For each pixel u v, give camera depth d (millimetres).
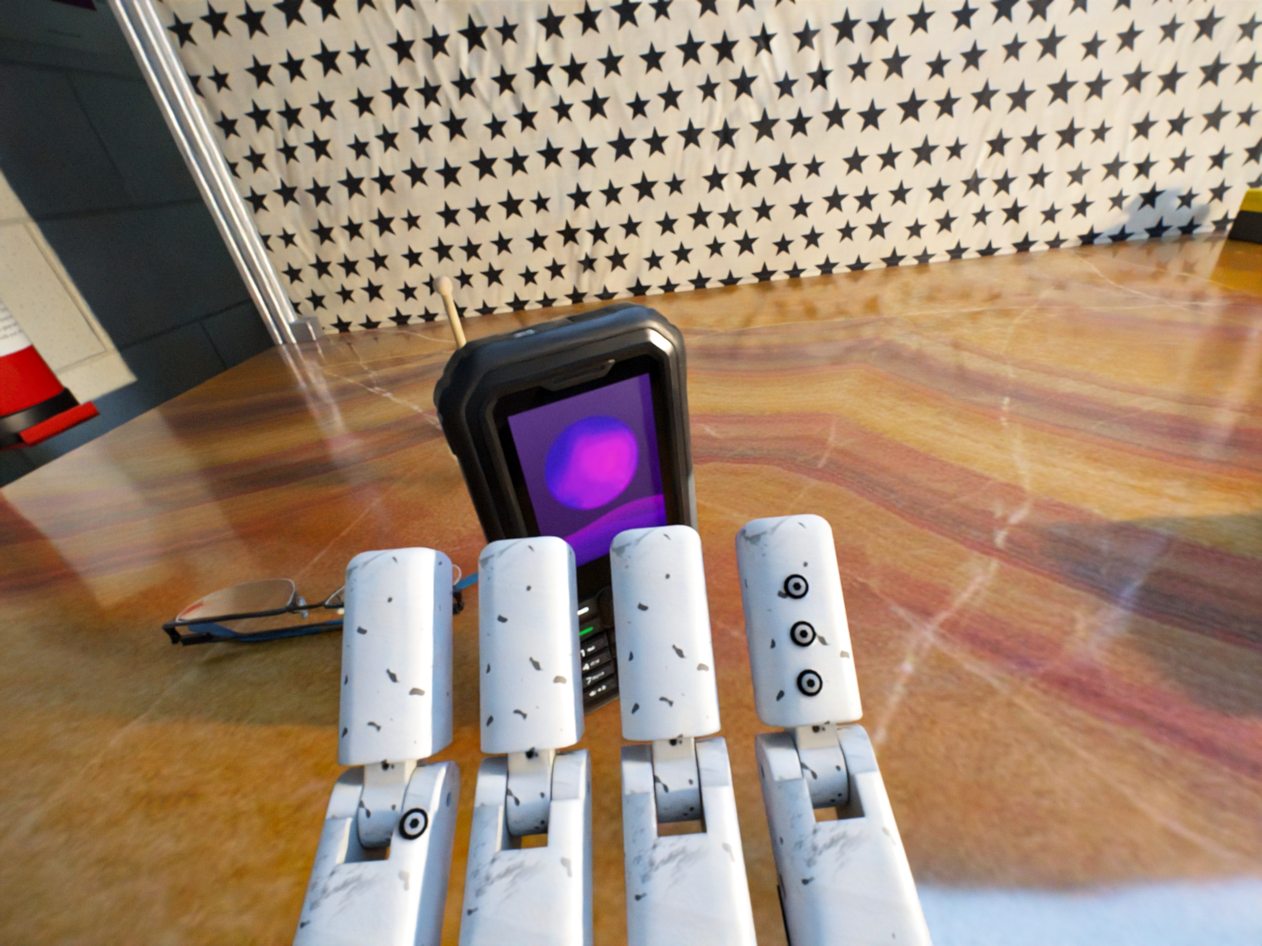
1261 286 464
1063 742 152
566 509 136
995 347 413
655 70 579
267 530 306
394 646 72
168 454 426
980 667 176
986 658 179
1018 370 372
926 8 548
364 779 70
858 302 563
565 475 131
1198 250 590
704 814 67
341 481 348
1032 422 309
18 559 311
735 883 61
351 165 629
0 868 156
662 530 77
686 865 62
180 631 239
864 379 390
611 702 182
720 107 597
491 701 71
